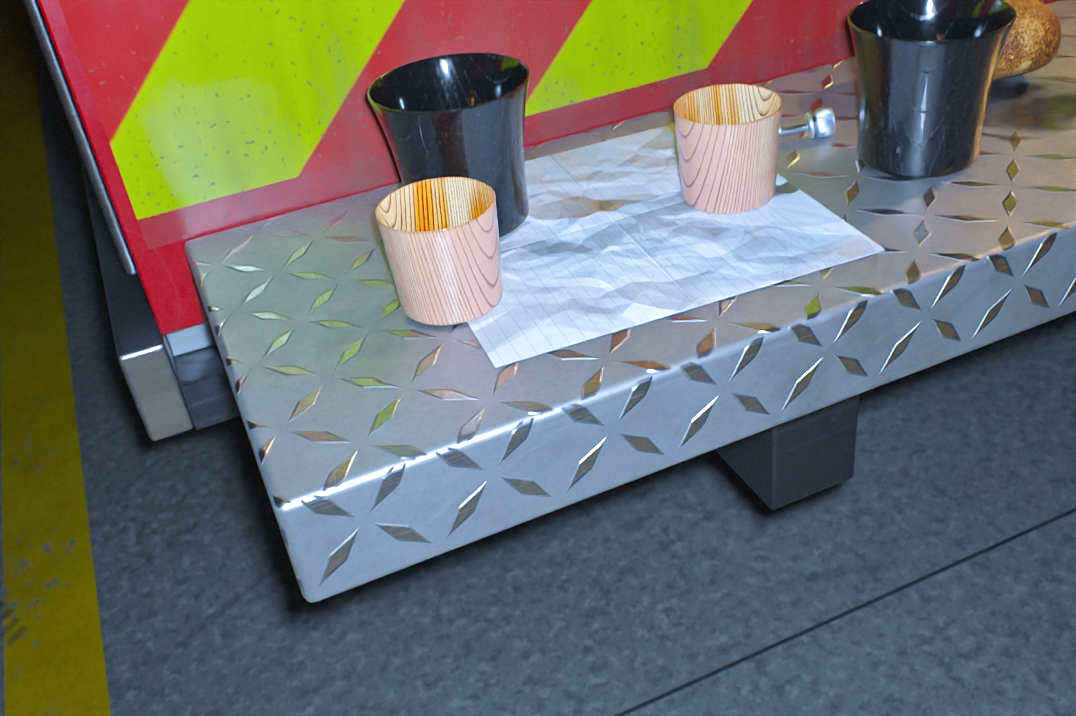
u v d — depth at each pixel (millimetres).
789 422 608
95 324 1726
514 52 687
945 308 554
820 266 554
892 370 561
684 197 625
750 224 599
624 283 560
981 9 621
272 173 661
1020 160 631
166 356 693
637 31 716
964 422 1311
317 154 667
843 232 581
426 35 658
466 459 472
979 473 1235
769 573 1142
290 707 1062
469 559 1205
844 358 541
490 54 620
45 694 1107
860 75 617
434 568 1199
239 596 1194
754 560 1160
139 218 641
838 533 1180
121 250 705
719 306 535
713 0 728
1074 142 643
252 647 1131
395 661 1096
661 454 521
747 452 647
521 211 618
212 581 1218
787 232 587
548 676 1061
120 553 1273
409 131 567
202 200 652
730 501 1239
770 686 1025
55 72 637
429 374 512
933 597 1093
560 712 1025
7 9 3453
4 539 1314
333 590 478
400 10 644
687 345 510
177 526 1302
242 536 1275
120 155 619
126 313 724
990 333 579
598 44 709
